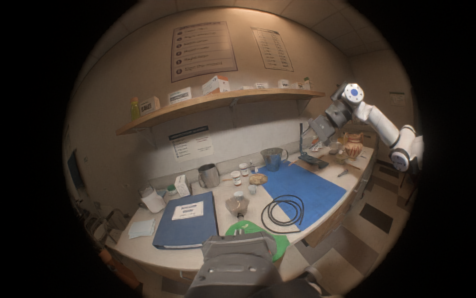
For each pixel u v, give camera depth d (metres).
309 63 0.768
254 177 0.559
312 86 0.651
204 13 0.376
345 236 0.463
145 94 0.483
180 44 0.452
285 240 0.202
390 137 0.088
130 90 0.421
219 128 0.692
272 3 0.325
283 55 0.682
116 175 0.485
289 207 0.343
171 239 0.211
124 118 0.454
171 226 0.270
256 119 0.747
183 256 0.176
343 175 0.389
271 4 0.344
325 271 0.242
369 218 0.410
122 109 0.429
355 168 0.386
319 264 0.349
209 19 0.424
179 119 0.606
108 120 0.380
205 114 0.647
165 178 0.630
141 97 0.476
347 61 1.007
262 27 0.560
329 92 0.919
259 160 0.798
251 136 0.763
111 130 0.414
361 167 0.364
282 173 0.601
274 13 0.495
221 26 0.482
